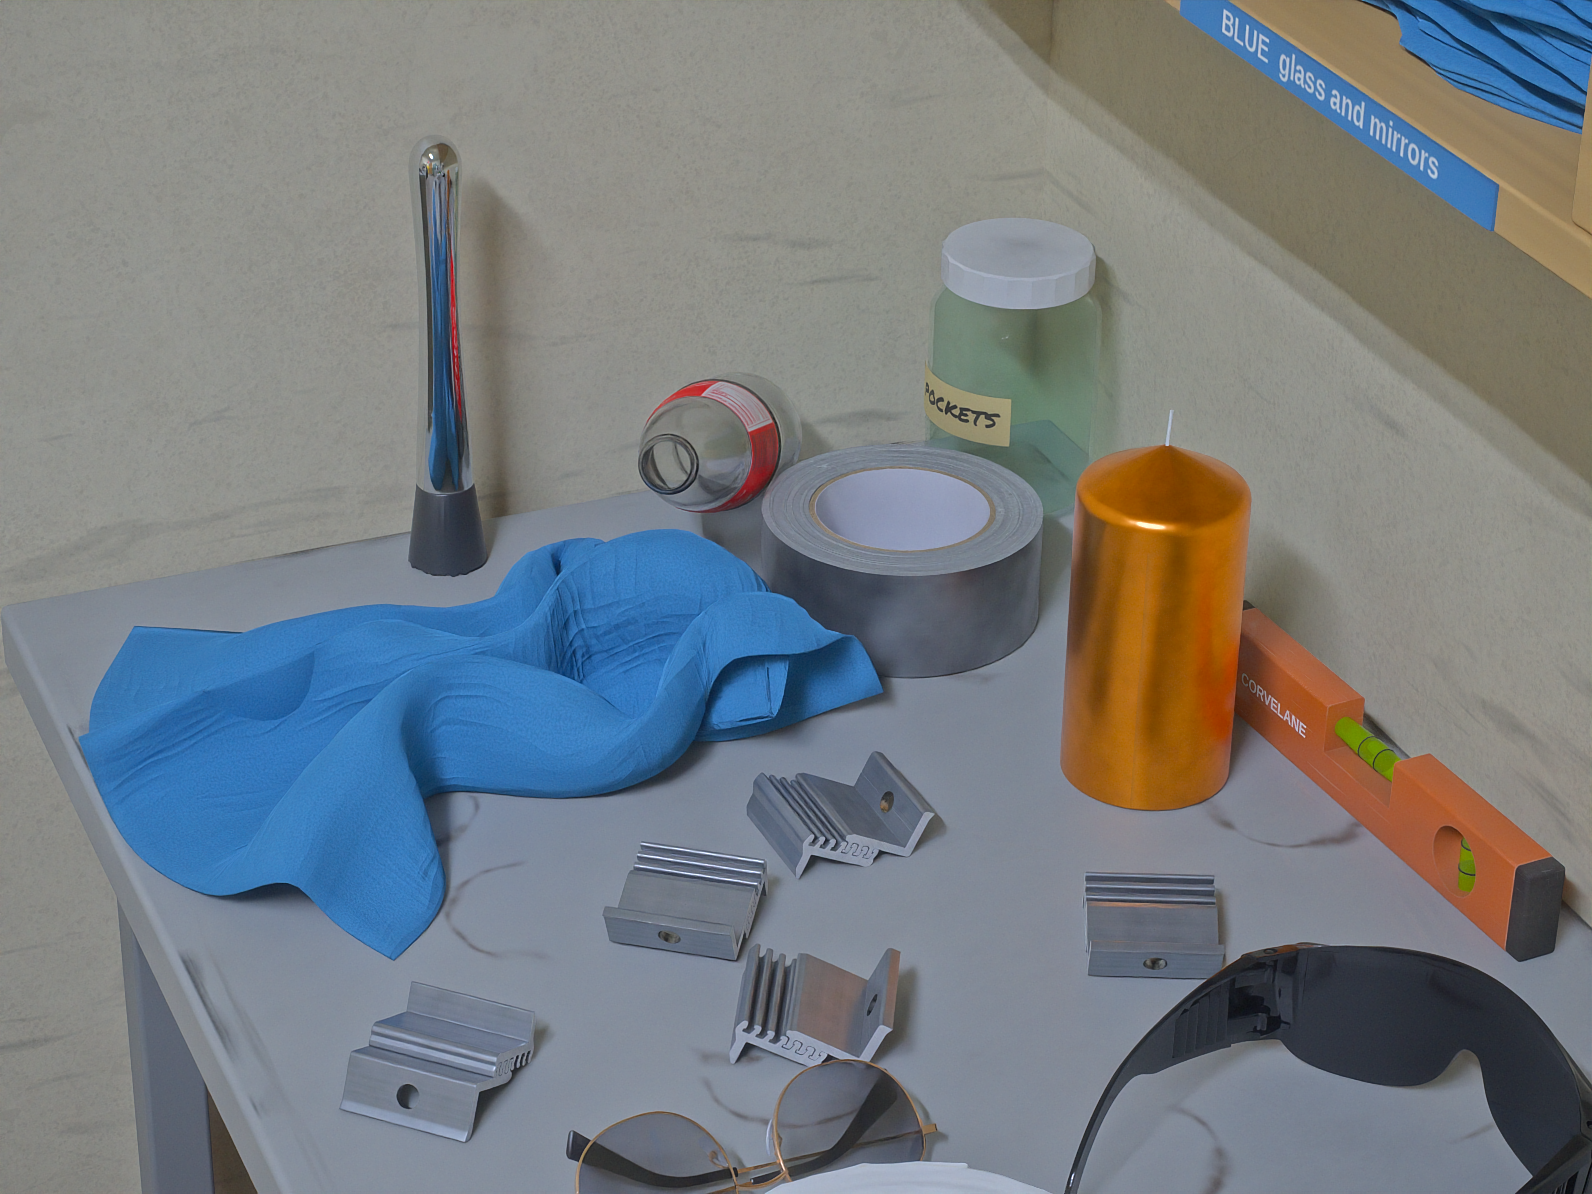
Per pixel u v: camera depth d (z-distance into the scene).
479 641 1.538
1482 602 1.512
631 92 1.710
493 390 1.753
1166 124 1.691
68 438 1.678
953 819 1.536
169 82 1.620
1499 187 0.981
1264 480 1.665
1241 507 1.495
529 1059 1.385
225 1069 1.383
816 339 1.810
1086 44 1.751
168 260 1.658
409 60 1.660
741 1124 1.356
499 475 1.775
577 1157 1.307
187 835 1.512
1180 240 1.698
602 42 1.693
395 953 1.444
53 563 1.704
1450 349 1.500
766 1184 1.306
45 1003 1.810
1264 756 1.583
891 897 1.486
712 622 1.554
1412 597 1.563
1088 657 1.523
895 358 1.833
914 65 1.762
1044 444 1.832
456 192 1.628
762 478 1.672
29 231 1.626
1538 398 1.447
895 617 1.618
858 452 1.709
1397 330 1.536
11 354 1.649
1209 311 1.685
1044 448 1.828
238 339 1.689
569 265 1.738
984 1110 1.366
